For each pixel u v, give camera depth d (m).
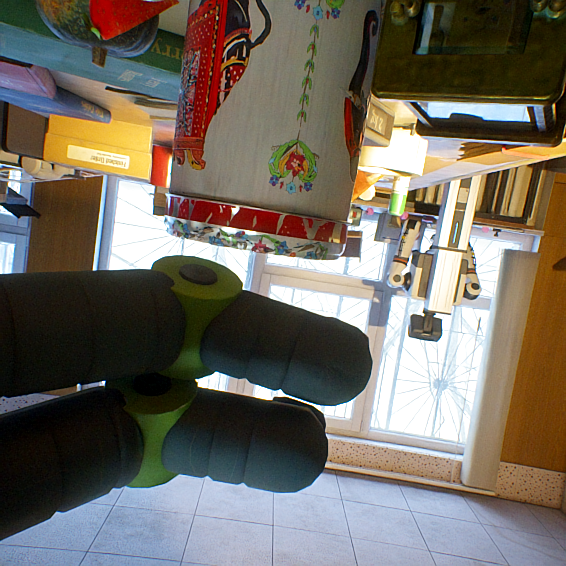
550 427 5.002
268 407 0.096
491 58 0.272
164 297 0.087
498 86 0.271
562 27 0.261
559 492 5.050
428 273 3.433
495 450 4.876
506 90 0.270
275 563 3.555
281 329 0.091
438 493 4.898
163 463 0.094
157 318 0.086
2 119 1.642
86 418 0.087
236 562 3.508
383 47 0.290
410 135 0.730
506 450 5.017
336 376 0.091
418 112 0.340
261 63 0.278
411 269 3.536
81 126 1.186
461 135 0.372
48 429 0.084
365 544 3.928
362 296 4.951
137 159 1.211
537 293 4.878
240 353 0.091
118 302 0.083
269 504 4.227
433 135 0.380
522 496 5.049
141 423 0.090
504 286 4.751
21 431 0.083
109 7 0.236
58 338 0.077
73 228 4.741
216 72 0.286
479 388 4.842
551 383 4.962
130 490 4.141
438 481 4.957
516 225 3.960
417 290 3.450
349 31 0.287
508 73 0.269
